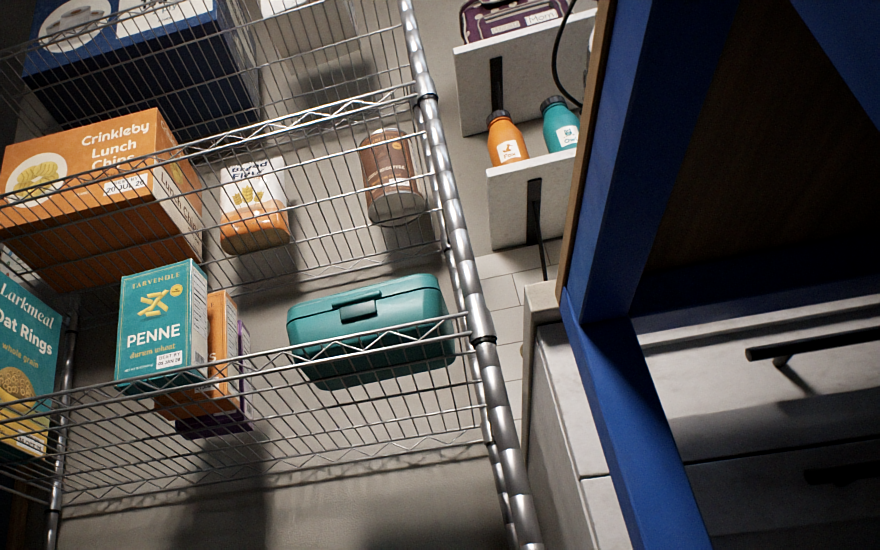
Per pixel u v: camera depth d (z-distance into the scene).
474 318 0.802
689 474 0.542
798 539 0.508
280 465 1.287
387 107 1.591
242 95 1.536
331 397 1.322
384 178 1.267
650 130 0.329
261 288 1.492
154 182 1.216
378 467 1.231
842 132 0.396
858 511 0.498
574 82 1.405
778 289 0.485
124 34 1.422
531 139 1.469
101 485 1.340
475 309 0.807
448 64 1.642
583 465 0.568
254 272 1.518
